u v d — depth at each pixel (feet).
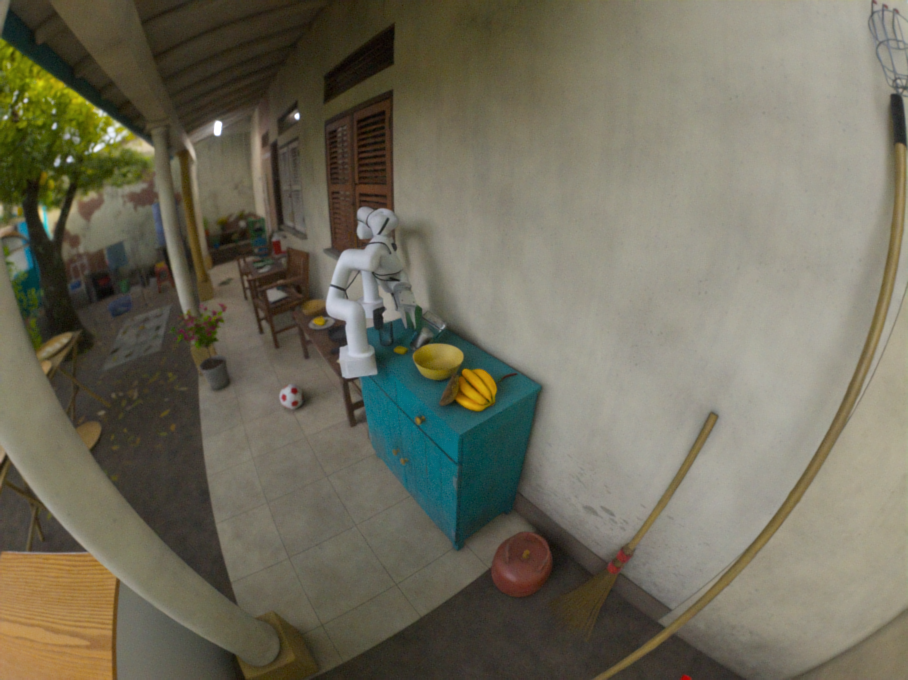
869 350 0.965
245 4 3.841
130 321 12.023
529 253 3.746
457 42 3.375
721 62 1.467
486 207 4.045
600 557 4.093
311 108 7.912
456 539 4.547
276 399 7.950
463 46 3.335
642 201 2.518
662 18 1.617
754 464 2.175
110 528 1.057
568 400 3.911
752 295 1.977
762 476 2.110
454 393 3.555
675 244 2.407
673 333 2.651
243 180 20.595
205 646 2.291
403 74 4.408
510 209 3.755
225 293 14.875
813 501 1.653
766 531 1.451
